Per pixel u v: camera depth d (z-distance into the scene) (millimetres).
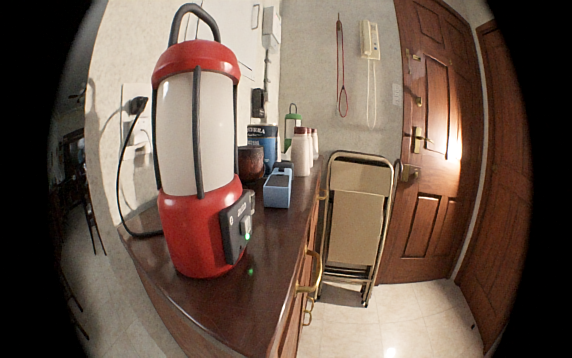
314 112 918
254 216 226
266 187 244
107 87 92
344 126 889
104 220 116
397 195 865
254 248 164
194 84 81
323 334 768
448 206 758
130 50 116
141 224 164
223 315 91
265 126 367
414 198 846
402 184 840
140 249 122
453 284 738
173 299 88
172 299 88
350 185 872
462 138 611
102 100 89
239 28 426
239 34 435
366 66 760
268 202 250
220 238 115
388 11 594
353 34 726
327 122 911
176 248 101
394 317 759
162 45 186
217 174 114
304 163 417
